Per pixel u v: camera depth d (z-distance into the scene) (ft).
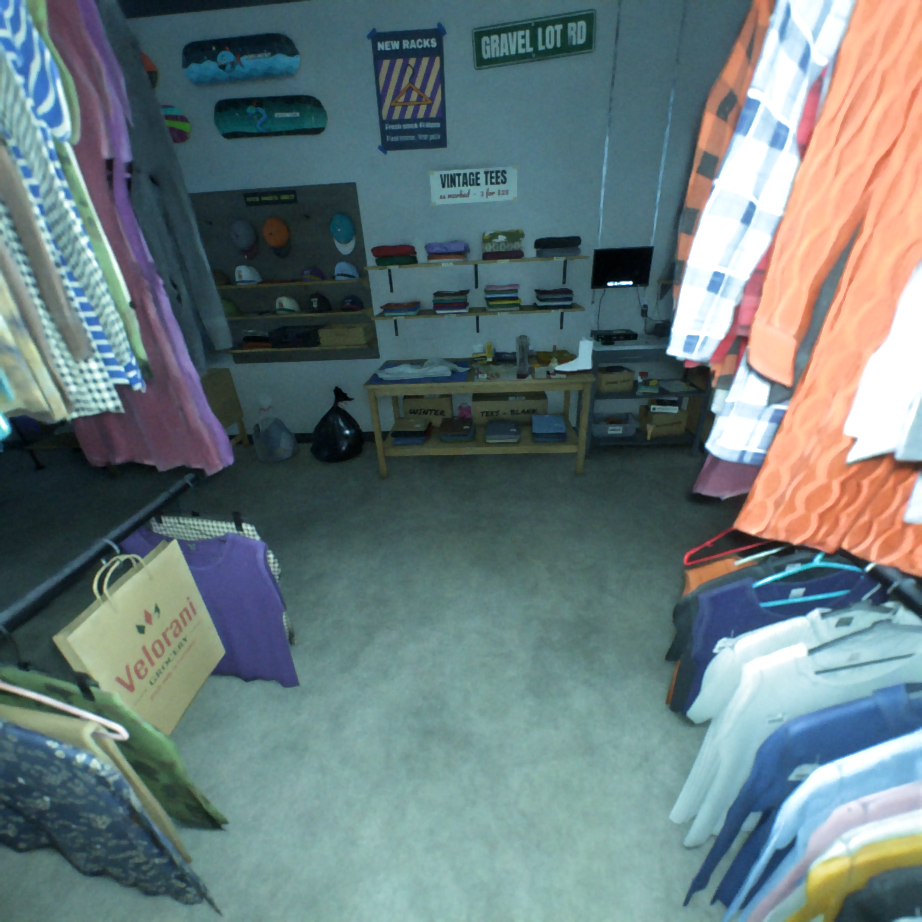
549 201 9.608
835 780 1.870
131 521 3.048
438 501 9.378
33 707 2.585
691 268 2.009
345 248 10.126
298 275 10.587
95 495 10.416
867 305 1.564
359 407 12.205
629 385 10.461
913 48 1.251
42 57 1.756
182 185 2.446
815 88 1.732
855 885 1.728
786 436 1.881
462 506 9.143
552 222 9.796
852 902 1.661
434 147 9.256
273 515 9.185
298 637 6.152
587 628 6.047
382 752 4.661
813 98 1.745
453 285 10.544
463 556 7.625
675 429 10.885
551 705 5.049
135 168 2.539
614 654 5.639
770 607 2.960
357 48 8.570
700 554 7.362
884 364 1.398
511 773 4.411
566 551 7.611
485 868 3.739
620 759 4.481
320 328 10.793
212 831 4.083
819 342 1.694
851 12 1.550
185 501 9.929
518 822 4.029
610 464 10.575
